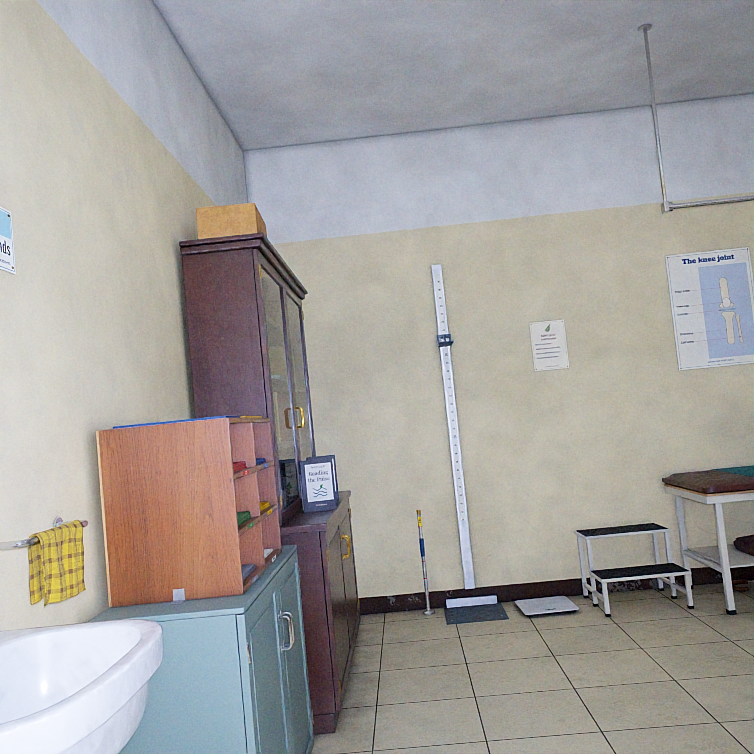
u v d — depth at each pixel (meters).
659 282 4.401
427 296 4.445
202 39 3.223
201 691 1.718
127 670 1.029
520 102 4.218
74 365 1.864
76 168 2.002
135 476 1.884
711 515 4.318
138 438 1.889
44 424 1.678
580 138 4.464
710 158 4.431
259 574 2.070
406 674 3.278
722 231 4.405
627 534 4.077
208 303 2.843
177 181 2.985
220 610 1.727
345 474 4.404
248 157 4.529
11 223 1.616
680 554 4.312
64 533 1.554
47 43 1.904
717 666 3.024
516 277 4.432
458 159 4.483
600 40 3.589
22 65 1.754
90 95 2.156
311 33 3.260
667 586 4.305
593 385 4.382
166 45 3.034
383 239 4.473
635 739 2.454
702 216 4.414
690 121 4.447
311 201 4.501
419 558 4.363
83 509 1.833
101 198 2.157
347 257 4.475
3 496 1.482
